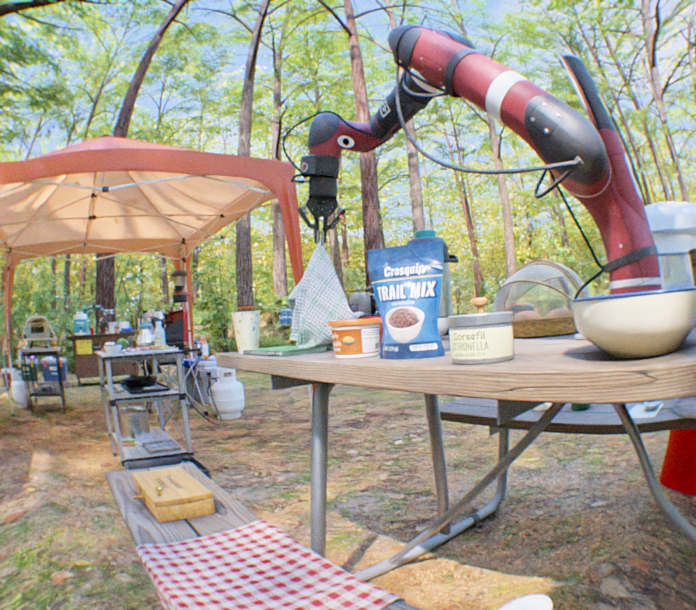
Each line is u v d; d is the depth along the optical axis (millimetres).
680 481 992
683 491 980
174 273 4366
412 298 709
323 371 785
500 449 1571
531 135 579
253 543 663
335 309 1058
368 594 480
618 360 415
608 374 374
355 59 10609
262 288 22824
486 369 509
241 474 2277
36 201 3431
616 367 374
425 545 1288
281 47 16349
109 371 1939
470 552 1232
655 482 522
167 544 614
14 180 1895
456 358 580
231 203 4400
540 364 487
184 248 5752
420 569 1173
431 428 1329
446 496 1340
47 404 4069
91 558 964
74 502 1469
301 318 1124
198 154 2892
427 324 706
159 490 751
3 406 3285
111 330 6430
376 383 670
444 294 1360
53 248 4561
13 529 1049
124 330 6613
